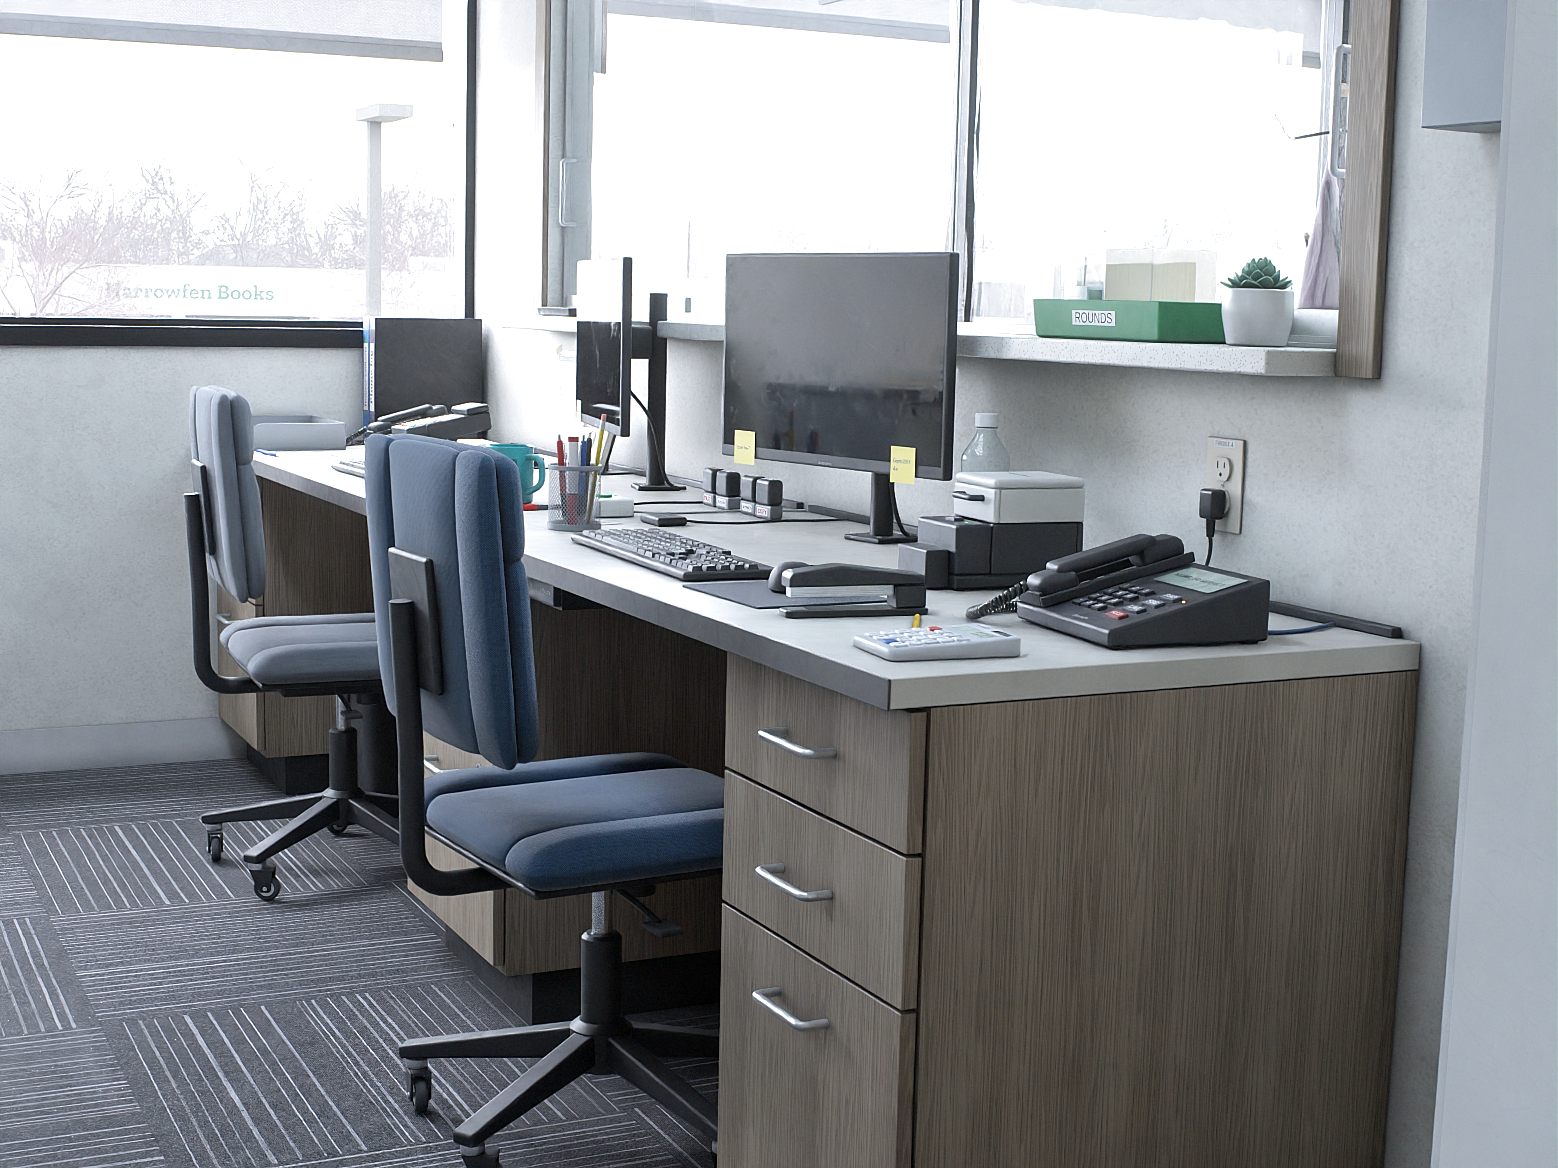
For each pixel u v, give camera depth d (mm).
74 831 4255
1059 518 2602
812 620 2298
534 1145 2732
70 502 4734
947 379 2807
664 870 2537
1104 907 2095
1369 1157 2306
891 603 2360
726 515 3414
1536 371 1023
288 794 4619
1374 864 2251
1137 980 2126
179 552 4859
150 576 4836
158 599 4850
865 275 2922
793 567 2480
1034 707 2026
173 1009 3212
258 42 4826
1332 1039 2257
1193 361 2405
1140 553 2325
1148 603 2191
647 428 3843
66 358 4690
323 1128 2767
